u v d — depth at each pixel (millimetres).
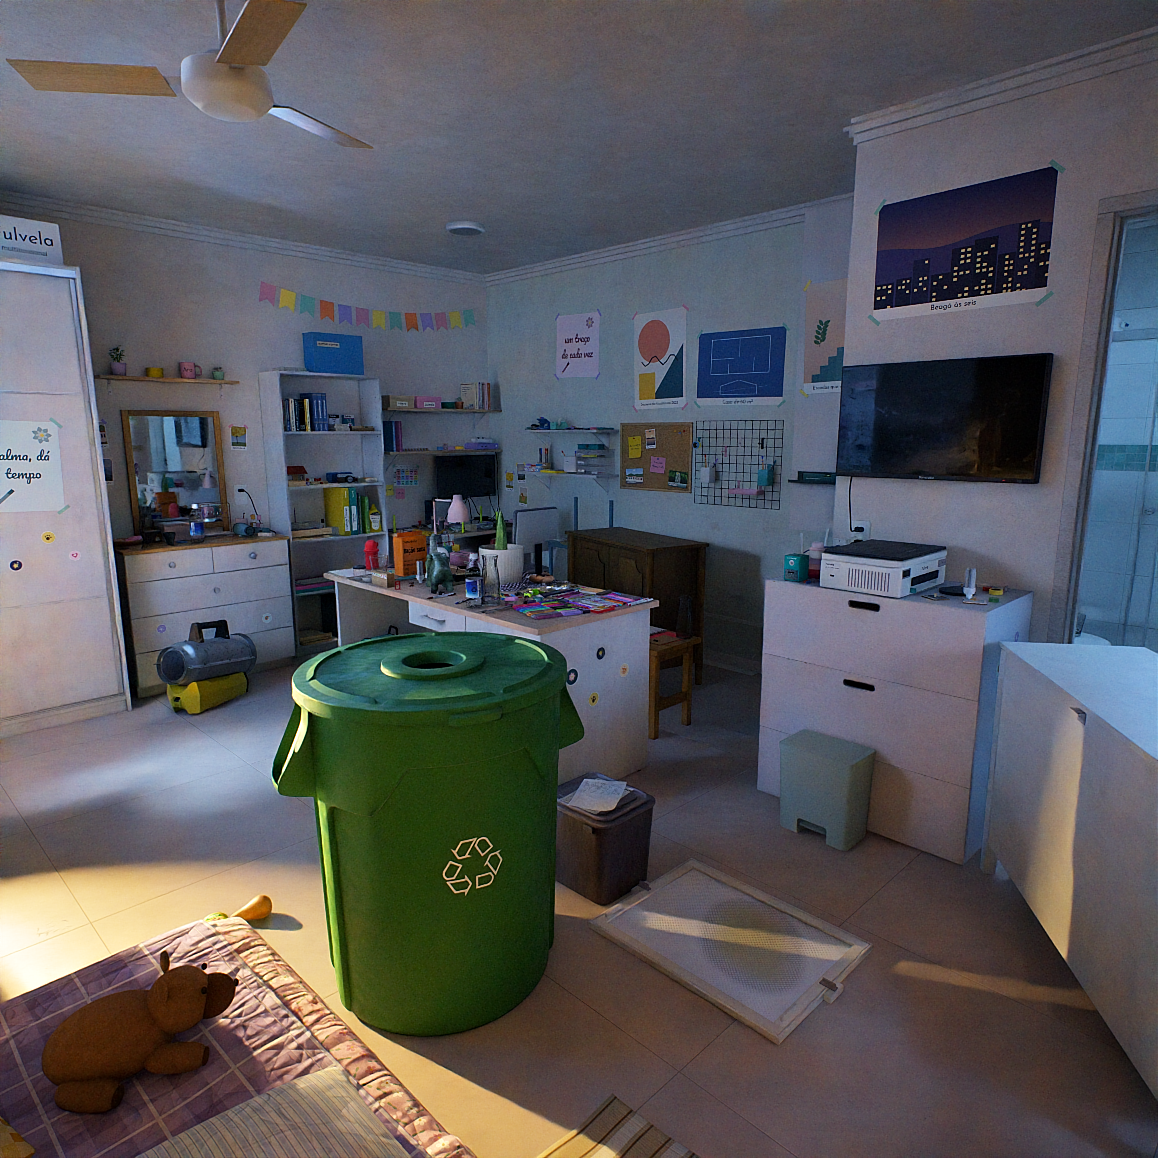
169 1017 1208
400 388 5694
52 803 3158
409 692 1836
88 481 3937
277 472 4964
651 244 4886
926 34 2385
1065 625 2785
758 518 4649
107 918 2418
